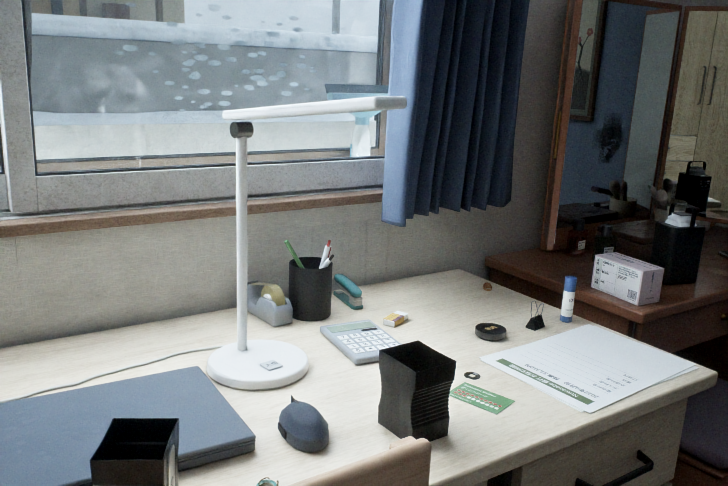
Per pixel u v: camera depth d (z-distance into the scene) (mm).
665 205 1827
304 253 1390
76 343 1123
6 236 1052
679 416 1152
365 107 767
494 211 1671
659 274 1373
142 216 1163
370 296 1409
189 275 1260
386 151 1314
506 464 861
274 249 1349
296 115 879
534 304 1407
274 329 1218
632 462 1100
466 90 1418
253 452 840
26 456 767
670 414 1133
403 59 1253
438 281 1526
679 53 1830
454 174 1469
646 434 1104
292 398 910
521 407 981
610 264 1418
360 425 913
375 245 1488
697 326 1500
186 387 940
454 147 1455
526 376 1075
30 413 856
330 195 1385
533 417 954
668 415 1130
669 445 1157
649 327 1390
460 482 818
